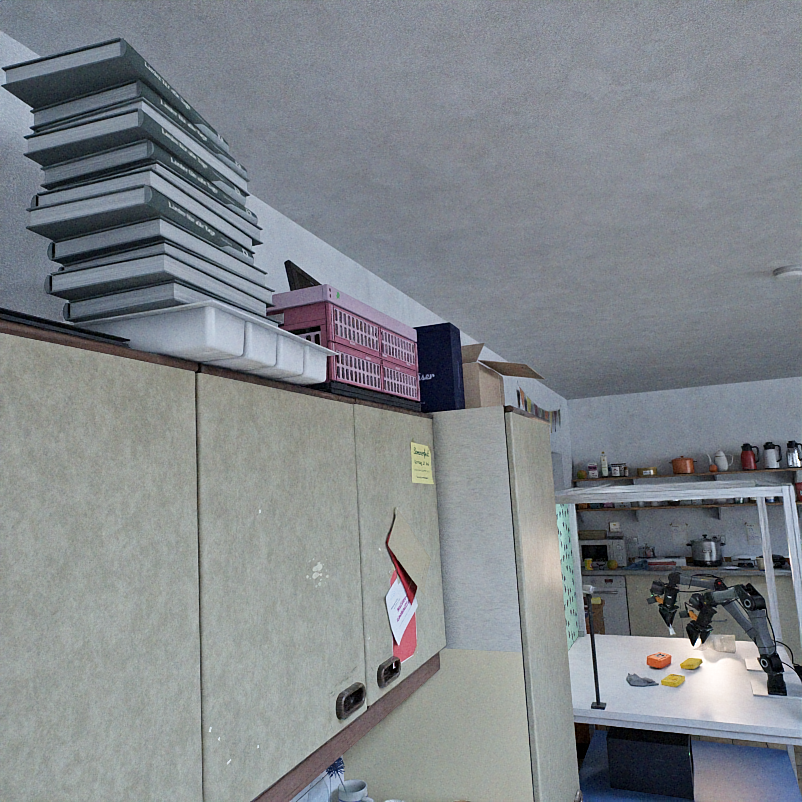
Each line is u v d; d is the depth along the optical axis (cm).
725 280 278.0
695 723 262.8
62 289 83.4
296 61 119.6
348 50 117.4
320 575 118.0
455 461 180.2
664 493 275.2
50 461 68.9
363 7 107.0
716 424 638.8
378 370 154.1
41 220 82.9
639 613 598.1
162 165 84.6
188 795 82.5
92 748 70.2
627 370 515.2
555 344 395.3
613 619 607.2
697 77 131.5
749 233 222.7
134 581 77.9
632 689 302.9
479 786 169.5
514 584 170.6
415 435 169.9
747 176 178.2
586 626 419.7
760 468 620.3
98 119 82.9
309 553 115.4
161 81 86.6
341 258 218.8
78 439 72.5
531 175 170.4
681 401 653.4
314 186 169.7
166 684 81.0
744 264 257.1
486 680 171.2
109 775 71.8
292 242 189.5
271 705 100.6
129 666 75.9
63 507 69.8
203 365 93.1
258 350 94.7
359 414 139.9
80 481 72.2
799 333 403.9
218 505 93.6
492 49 119.3
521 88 131.9
